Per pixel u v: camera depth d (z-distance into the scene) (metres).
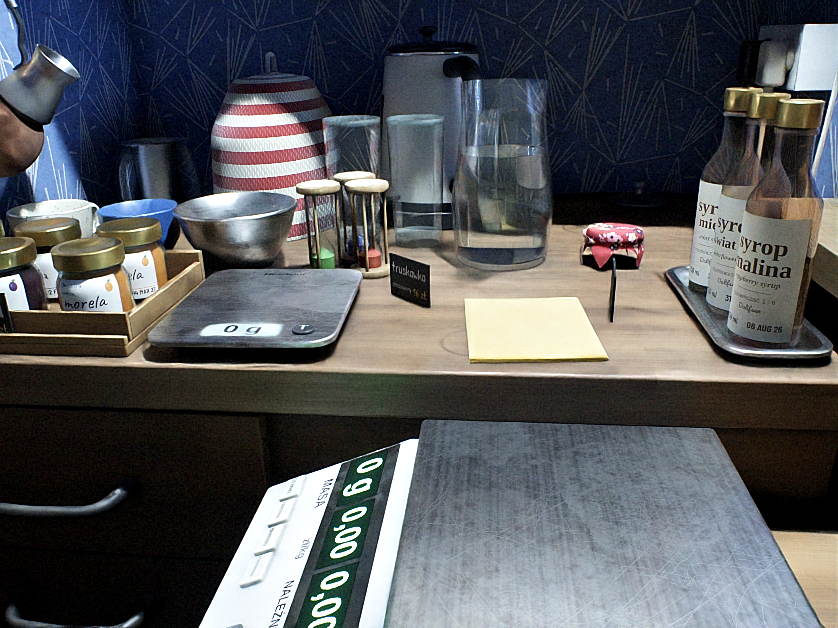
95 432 0.567
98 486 0.587
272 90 0.837
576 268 0.732
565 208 0.986
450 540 0.371
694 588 0.334
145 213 0.808
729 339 0.547
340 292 0.626
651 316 0.603
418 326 0.595
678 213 0.944
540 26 0.988
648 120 1.018
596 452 0.445
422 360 0.532
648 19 0.970
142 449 0.569
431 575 0.347
